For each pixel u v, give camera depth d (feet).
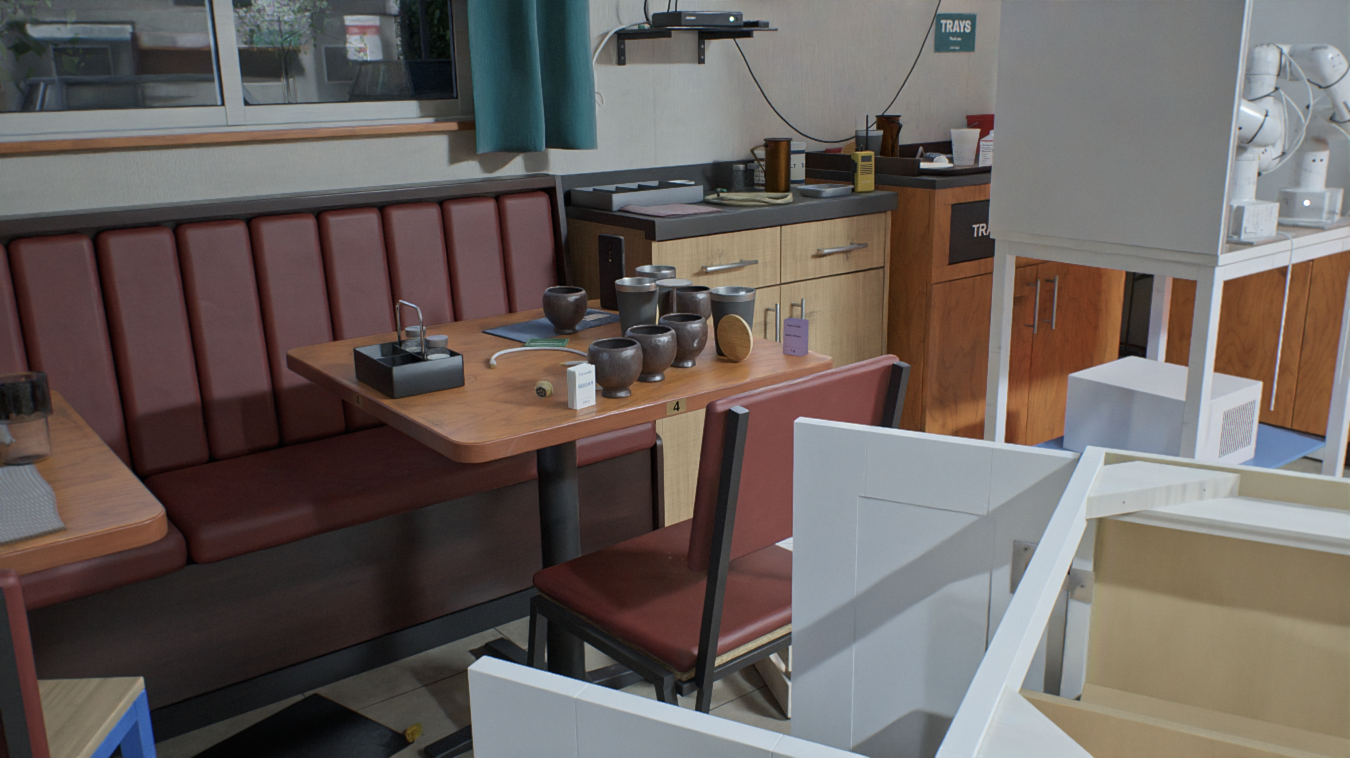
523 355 6.898
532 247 9.545
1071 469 3.788
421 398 6.026
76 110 7.758
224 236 8.037
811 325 10.265
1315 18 9.828
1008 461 3.880
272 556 7.329
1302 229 9.148
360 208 8.670
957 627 4.125
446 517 8.063
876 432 4.079
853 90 11.949
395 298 8.886
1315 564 3.544
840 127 11.941
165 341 7.862
